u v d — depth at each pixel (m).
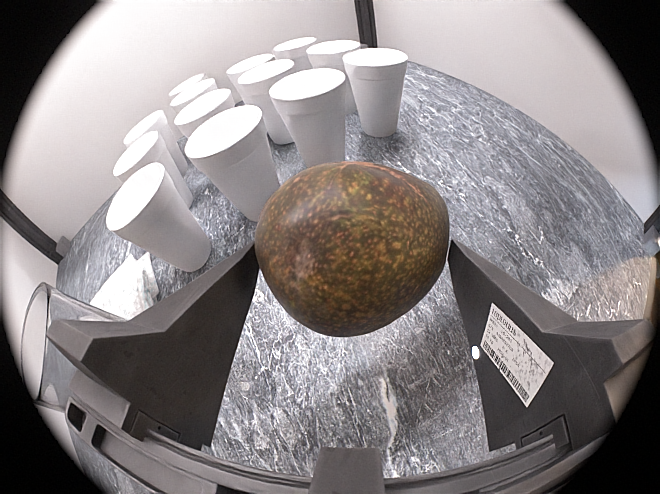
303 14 0.452
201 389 0.062
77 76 0.225
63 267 0.388
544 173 0.294
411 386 0.199
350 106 0.411
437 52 0.463
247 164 0.234
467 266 0.078
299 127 0.270
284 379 0.220
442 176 0.317
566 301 0.197
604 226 0.224
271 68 0.339
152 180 0.243
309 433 0.189
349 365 0.219
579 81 0.211
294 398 0.209
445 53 0.447
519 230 0.256
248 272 0.092
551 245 0.236
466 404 0.177
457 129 0.367
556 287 0.209
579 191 0.265
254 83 0.287
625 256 0.189
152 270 0.306
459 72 0.458
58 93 0.209
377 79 0.274
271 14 0.414
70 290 0.339
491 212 0.276
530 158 0.313
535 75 0.295
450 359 0.204
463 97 0.425
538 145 0.327
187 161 0.449
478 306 0.072
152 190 0.252
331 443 0.181
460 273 0.084
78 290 0.333
